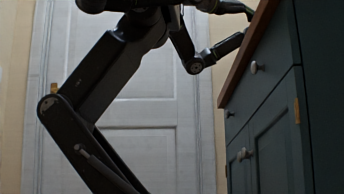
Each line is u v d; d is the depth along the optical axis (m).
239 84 1.355
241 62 1.219
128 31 1.356
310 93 0.780
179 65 2.428
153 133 2.320
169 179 2.252
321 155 0.748
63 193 2.215
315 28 0.819
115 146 2.290
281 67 0.878
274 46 0.928
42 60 2.338
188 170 2.264
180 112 2.351
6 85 2.260
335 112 0.772
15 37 2.360
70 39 2.463
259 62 1.076
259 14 0.957
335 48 0.809
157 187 2.236
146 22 1.319
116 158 1.424
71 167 2.250
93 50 1.303
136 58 1.422
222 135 2.237
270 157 0.979
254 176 1.143
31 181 2.126
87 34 2.469
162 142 2.305
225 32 2.404
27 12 2.407
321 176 0.737
